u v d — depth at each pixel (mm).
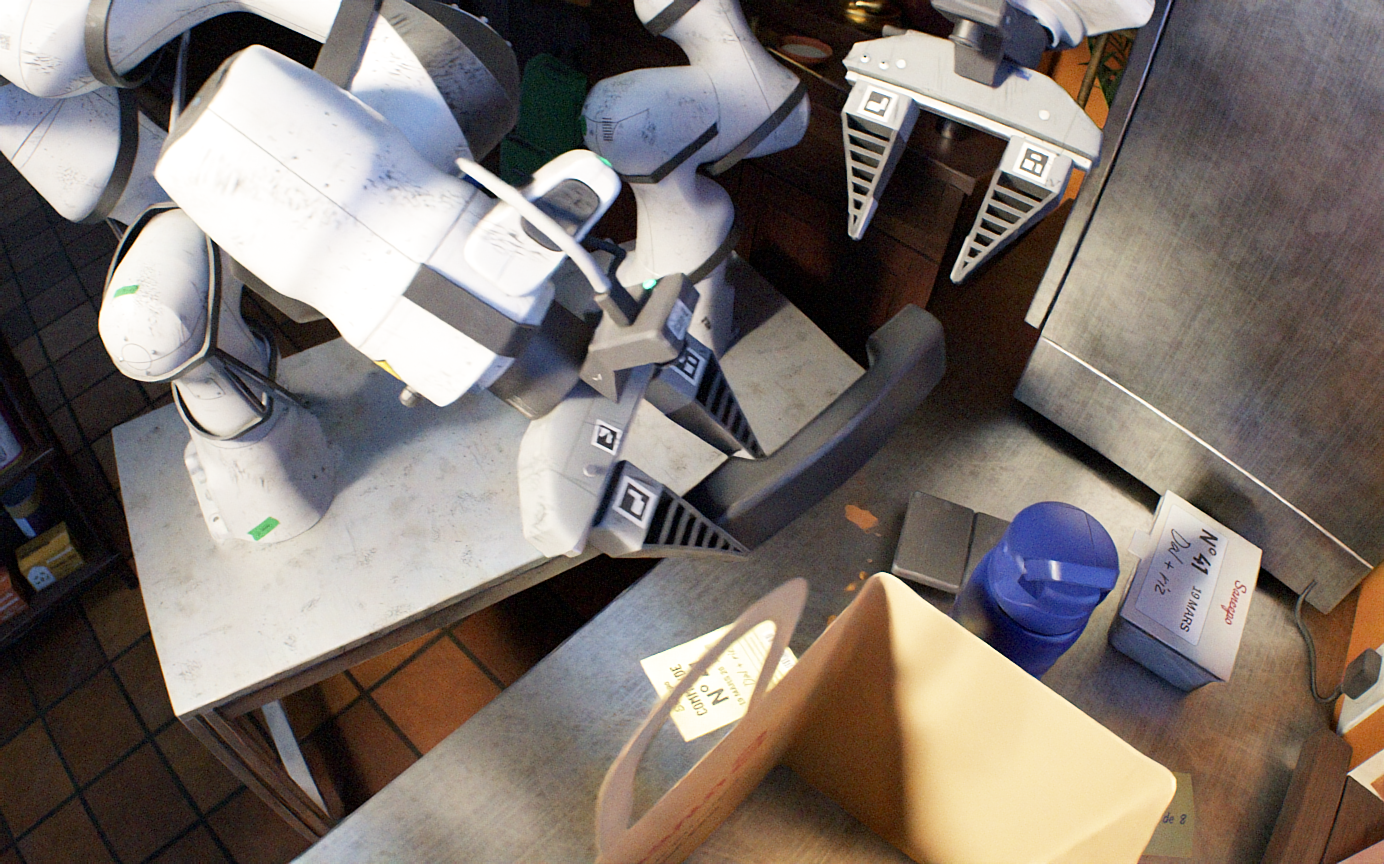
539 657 1512
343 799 1262
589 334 378
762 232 1583
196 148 277
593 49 1606
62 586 1302
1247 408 646
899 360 452
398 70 372
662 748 561
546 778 535
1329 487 614
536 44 2360
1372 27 408
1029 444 804
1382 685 530
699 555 412
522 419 1001
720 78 837
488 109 401
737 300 1197
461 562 856
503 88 400
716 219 938
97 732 1231
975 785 421
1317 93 469
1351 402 565
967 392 845
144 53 380
